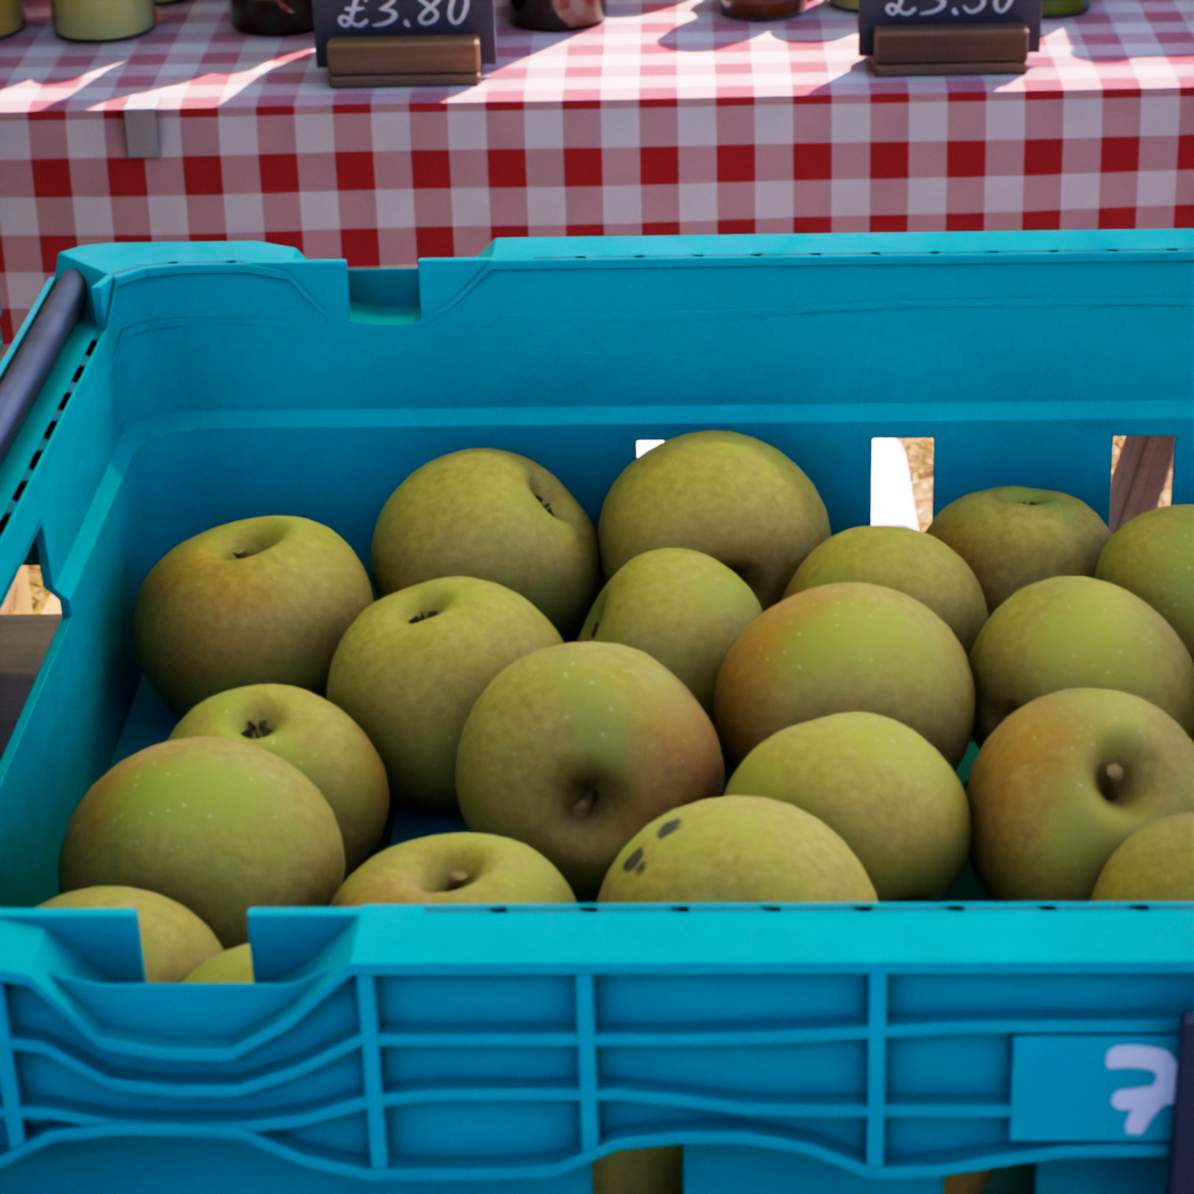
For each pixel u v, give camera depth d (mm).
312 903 731
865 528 862
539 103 1945
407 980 578
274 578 850
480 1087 584
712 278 909
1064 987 573
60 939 591
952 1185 633
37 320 882
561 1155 593
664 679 775
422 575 876
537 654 781
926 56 1958
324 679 860
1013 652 804
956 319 911
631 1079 586
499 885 703
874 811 731
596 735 761
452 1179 593
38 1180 627
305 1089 590
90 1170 625
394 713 812
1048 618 804
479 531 873
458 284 913
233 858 717
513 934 578
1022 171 1951
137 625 865
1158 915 578
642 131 1948
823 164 1954
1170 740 755
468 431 929
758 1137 586
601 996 578
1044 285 906
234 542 877
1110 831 740
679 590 832
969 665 814
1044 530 880
